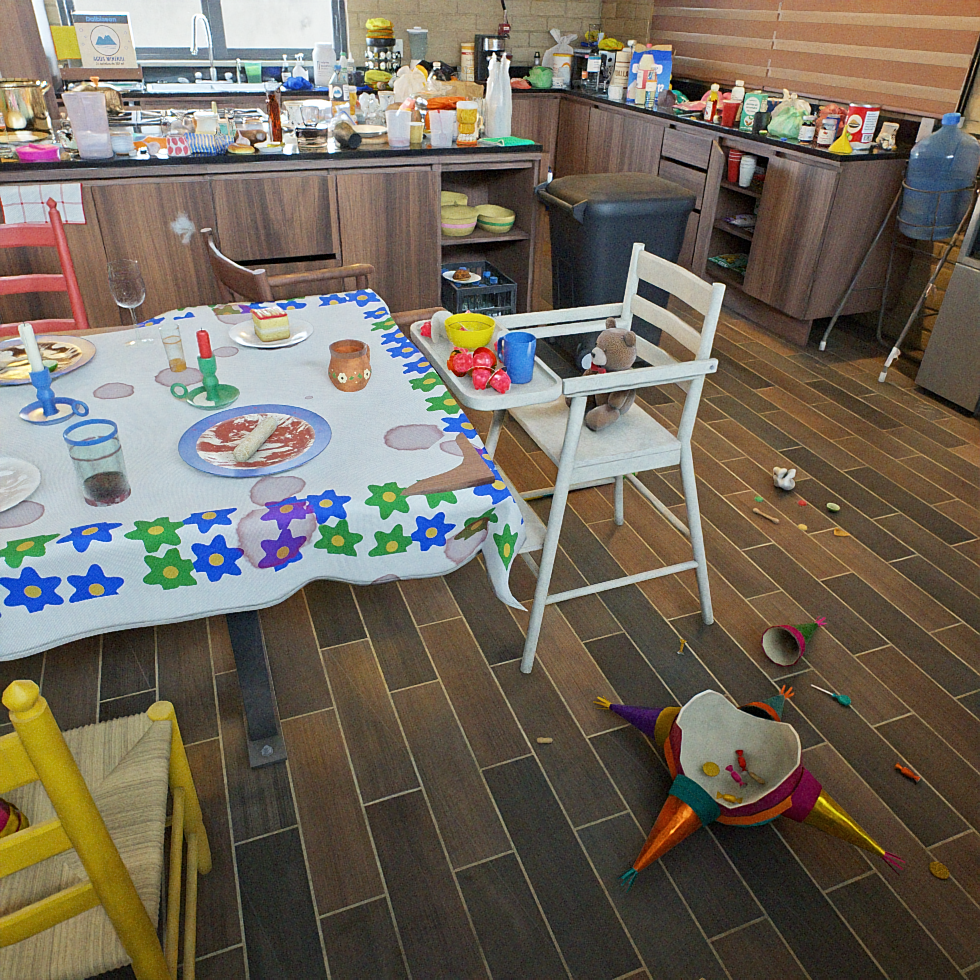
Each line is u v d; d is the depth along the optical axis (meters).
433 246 3.518
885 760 1.791
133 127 3.414
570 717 1.875
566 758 1.773
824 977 1.387
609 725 1.858
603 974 1.382
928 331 3.898
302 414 1.493
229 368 1.720
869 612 2.229
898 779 1.748
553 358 3.750
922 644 2.122
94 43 4.656
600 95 5.368
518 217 3.783
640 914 1.474
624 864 1.559
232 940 1.415
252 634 1.578
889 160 3.555
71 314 3.123
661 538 2.512
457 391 1.620
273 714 1.749
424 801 1.670
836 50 4.066
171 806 1.644
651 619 2.180
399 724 1.845
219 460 1.364
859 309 3.961
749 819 1.544
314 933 1.429
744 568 2.389
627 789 1.708
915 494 2.780
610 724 1.860
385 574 1.370
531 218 3.646
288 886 1.503
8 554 1.104
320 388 1.644
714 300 1.712
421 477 1.350
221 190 3.089
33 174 2.839
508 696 1.926
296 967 1.379
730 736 1.764
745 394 3.458
